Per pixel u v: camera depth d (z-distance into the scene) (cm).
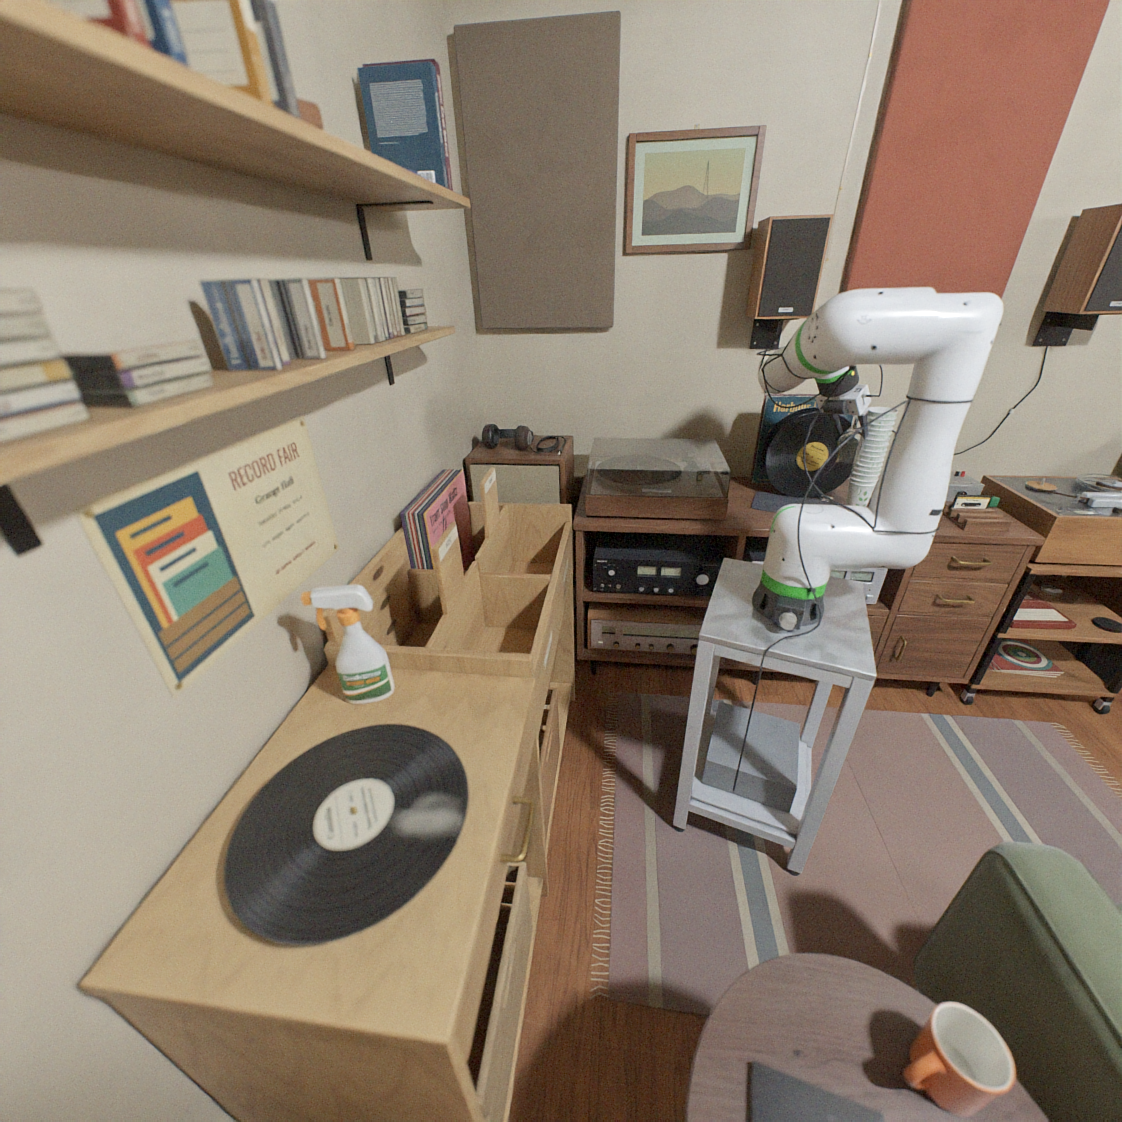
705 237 162.4
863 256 156.9
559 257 166.9
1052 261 155.6
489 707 85.1
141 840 60.9
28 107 43.5
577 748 168.8
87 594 53.7
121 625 57.5
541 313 176.0
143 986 52.2
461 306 169.0
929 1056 58.8
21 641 47.9
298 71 83.8
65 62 35.1
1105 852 134.5
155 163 59.4
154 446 60.7
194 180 64.8
